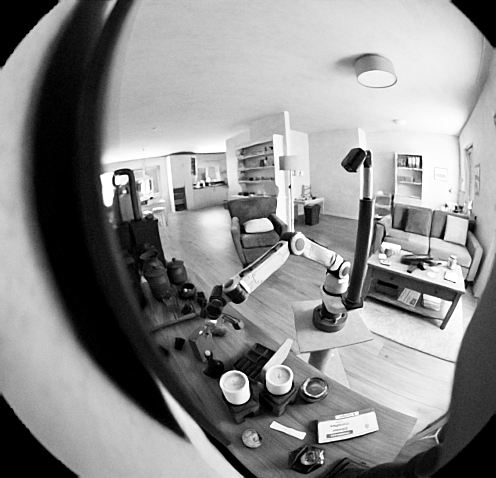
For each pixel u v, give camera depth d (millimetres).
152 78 1438
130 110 2093
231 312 942
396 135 3694
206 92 2156
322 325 720
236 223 2685
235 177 5089
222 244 3587
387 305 1490
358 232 554
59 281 81
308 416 377
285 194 3814
